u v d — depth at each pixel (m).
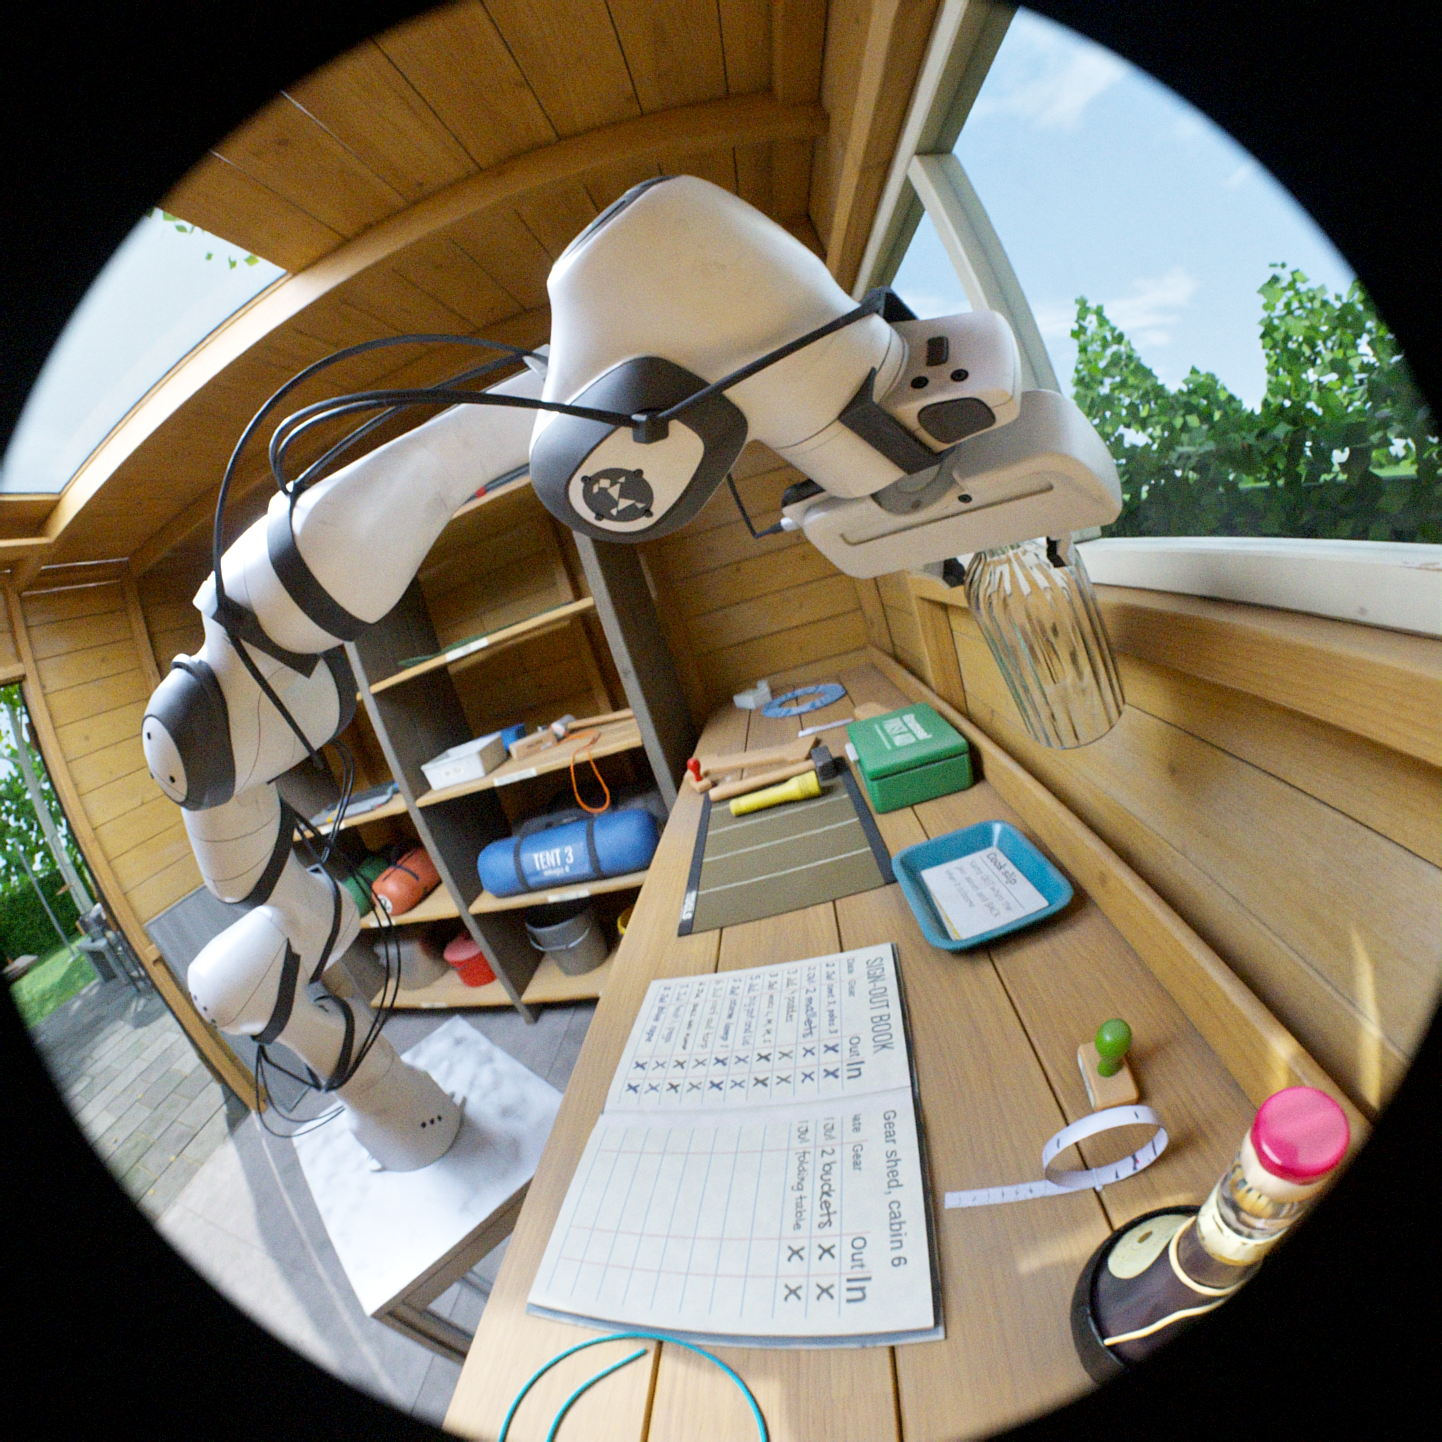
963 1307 0.191
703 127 0.583
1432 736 0.115
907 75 0.300
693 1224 0.295
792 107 0.561
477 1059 0.709
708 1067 0.460
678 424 0.208
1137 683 0.483
